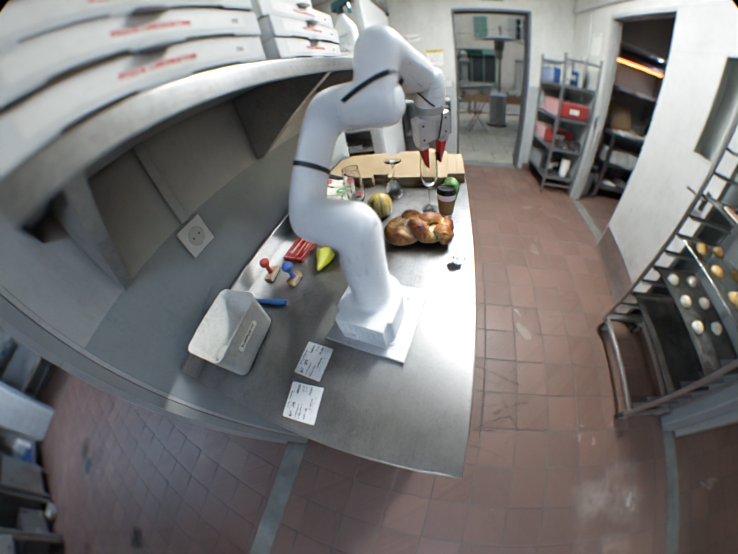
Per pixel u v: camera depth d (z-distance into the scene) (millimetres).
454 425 345
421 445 335
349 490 905
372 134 1939
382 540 710
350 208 303
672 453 440
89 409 1316
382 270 379
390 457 330
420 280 573
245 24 162
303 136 317
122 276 262
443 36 1715
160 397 388
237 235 626
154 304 390
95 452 985
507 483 771
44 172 51
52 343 166
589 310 1227
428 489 850
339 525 784
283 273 694
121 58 70
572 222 1826
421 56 275
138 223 334
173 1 76
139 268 350
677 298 499
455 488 825
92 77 57
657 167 693
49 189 57
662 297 704
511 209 2110
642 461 526
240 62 184
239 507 851
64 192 77
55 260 174
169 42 95
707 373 276
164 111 128
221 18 131
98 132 81
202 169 466
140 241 345
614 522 406
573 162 1914
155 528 664
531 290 1458
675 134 474
